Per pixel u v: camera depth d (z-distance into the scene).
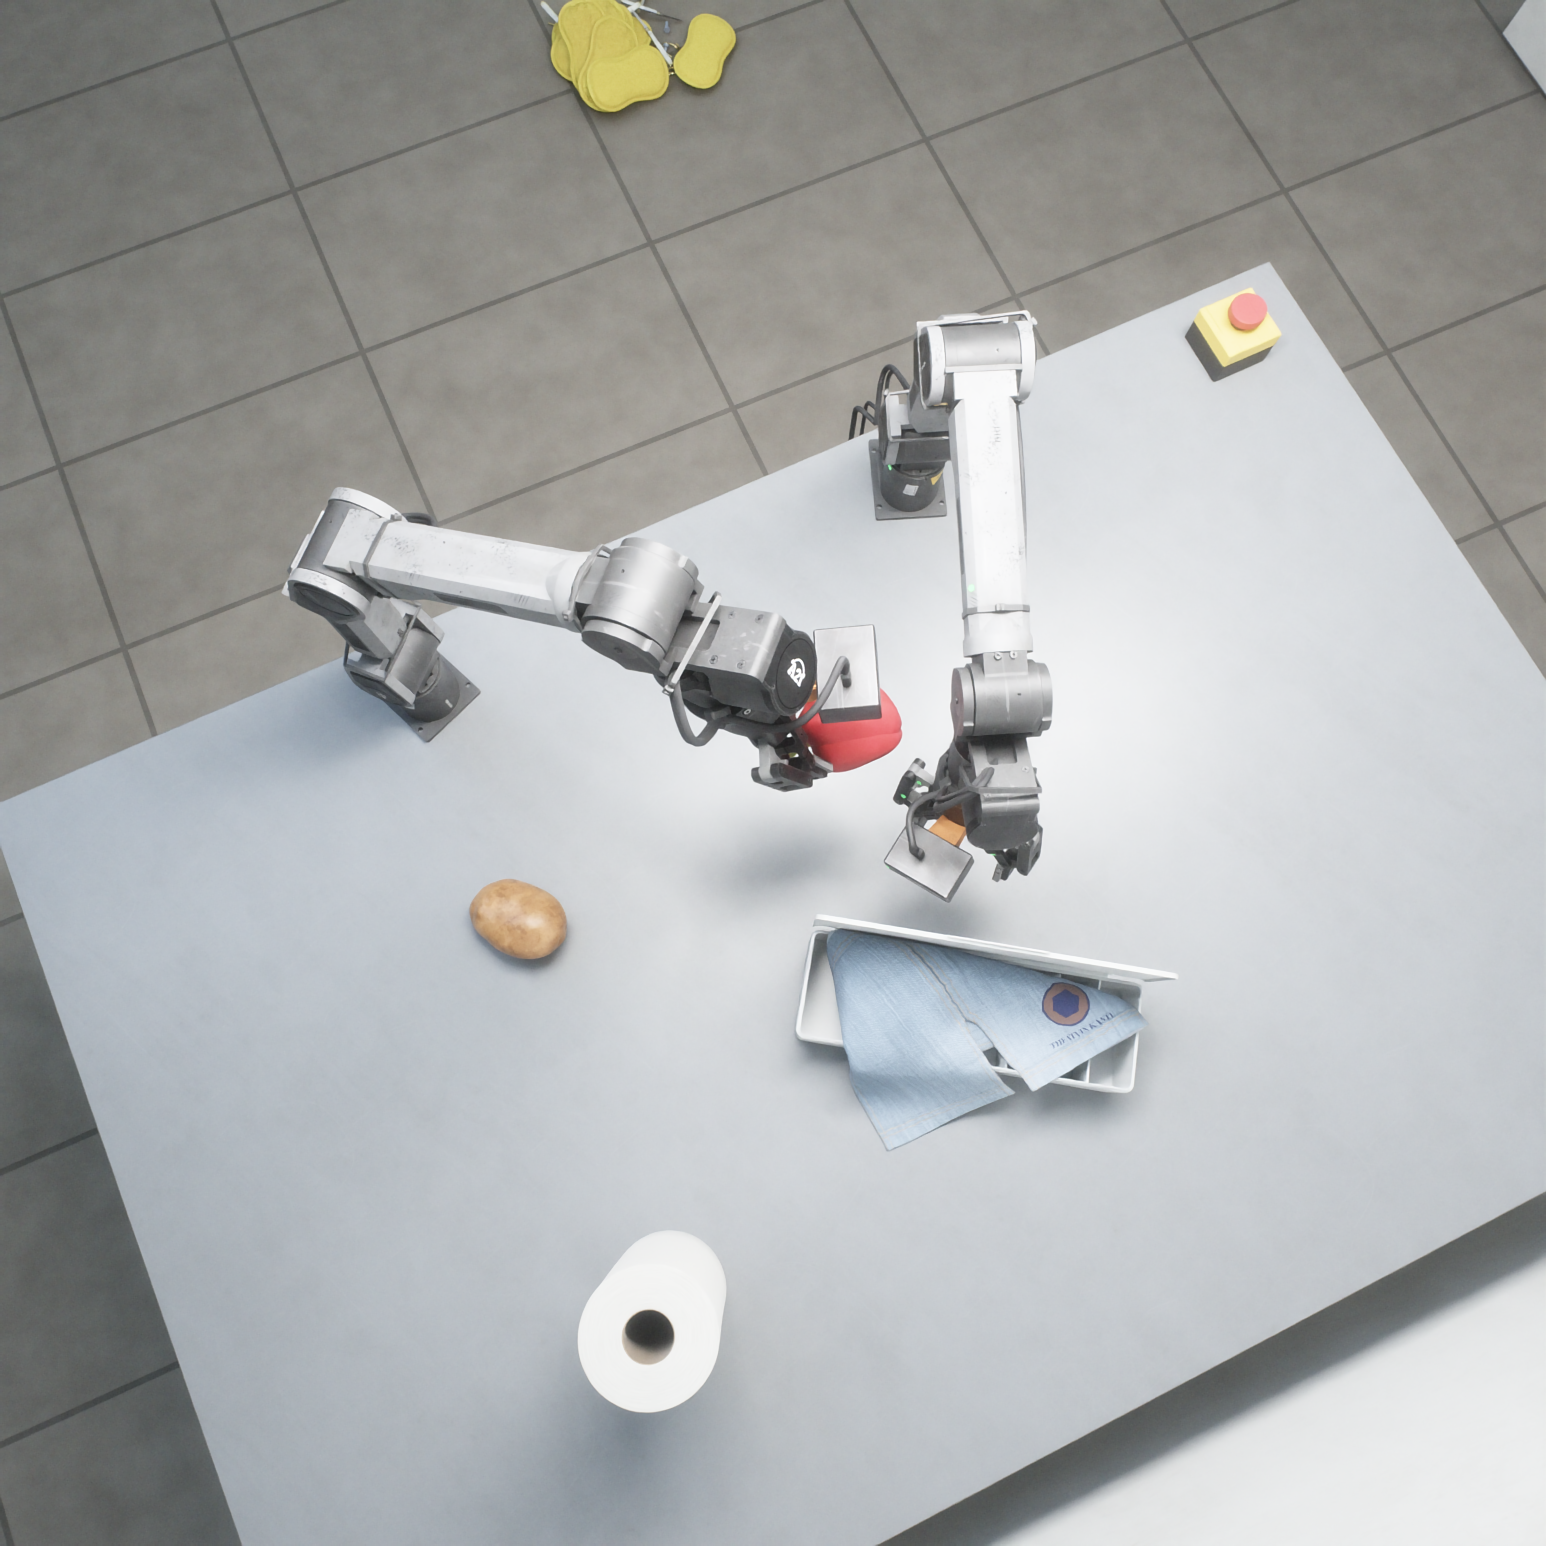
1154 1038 1.267
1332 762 1.336
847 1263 1.215
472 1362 1.193
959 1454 1.176
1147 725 1.345
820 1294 1.208
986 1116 1.248
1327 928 1.294
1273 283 1.473
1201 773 1.332
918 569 1.386
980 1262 1.216
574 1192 1.230
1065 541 1.395
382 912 1.294
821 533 1.396
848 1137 1.243
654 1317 1.161
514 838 1.313
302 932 1.289
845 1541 1.158
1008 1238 1.221
